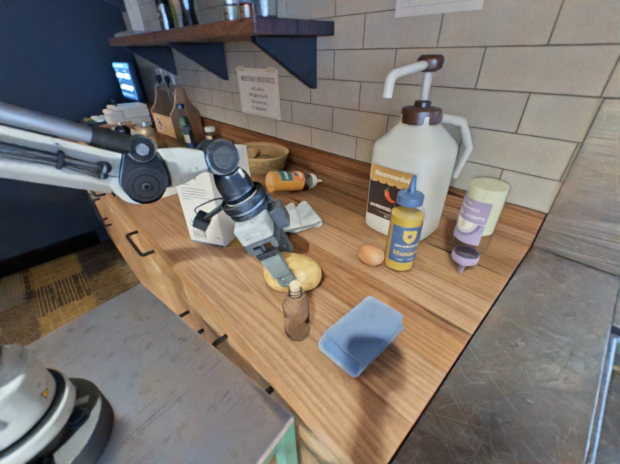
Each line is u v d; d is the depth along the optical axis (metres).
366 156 0.866
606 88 0.468
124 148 0.265
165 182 0.315
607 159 0.494
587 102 0.490
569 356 0.406
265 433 0.408
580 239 0.563
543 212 0.596
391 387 0.373
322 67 0.858
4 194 1.804
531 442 0.319
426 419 0.340
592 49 0.463
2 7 1.531
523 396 0.360
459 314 0.473
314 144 1.008
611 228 0.524
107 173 0.290
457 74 0.613
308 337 0.440
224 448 0.394
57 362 0.508
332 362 0.404
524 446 0.315
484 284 0.532
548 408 0.348
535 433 0.326
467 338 0.434
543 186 0.579
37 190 1.905
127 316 0.595
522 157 0.586
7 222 1.862
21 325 1.596
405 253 0.536
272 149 1.117
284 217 0.432
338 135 0.914
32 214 1.934
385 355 0.412
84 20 1.761
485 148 0.628
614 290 0.513
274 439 0.402
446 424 0.335
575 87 0.493
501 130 0.594
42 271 1.992
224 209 0.404
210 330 0.728
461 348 0.420
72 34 1.748
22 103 1.711
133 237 1.140
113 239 1.998
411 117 0.559
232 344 0.612
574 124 0.512
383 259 0.562
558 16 0.476
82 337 0.552
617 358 0.454
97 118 1.739
